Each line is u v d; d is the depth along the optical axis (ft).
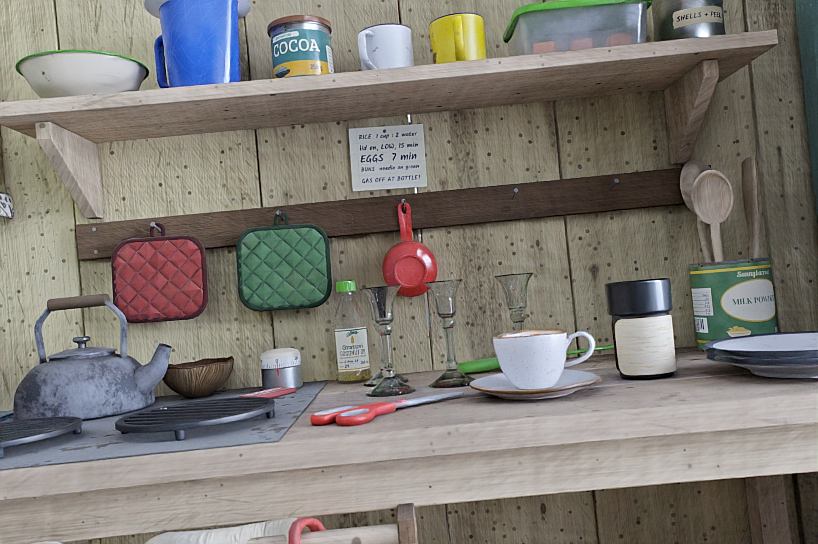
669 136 4.172
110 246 4.132
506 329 4.195
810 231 4.207
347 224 4.133
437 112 4.226
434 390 3.370
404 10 4.241
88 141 4.091
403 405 2.913
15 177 4.217
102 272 4.206
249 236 4.049
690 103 3.847
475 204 4.135
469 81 3.638
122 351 3.672
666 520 4.169
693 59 3.645
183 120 3.878
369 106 3.938
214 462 2.477
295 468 2.476
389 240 4.210
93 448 2.679
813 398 2.481
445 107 4.119
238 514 2.567
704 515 4.169
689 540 4.166
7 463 2.559
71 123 3.749
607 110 4.226
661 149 4.220
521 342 2.877
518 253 4.205
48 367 3.511
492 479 2.570
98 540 4.171
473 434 2.480
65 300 3.707
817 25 3.986
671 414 2.480
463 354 4.191
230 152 4.223
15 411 3.503
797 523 4.173
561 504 4.170
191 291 4.026
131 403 3.561
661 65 3.694
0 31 4.238
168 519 2.567
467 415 2.642
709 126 4.223
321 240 4.045
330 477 2.571
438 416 2.677
